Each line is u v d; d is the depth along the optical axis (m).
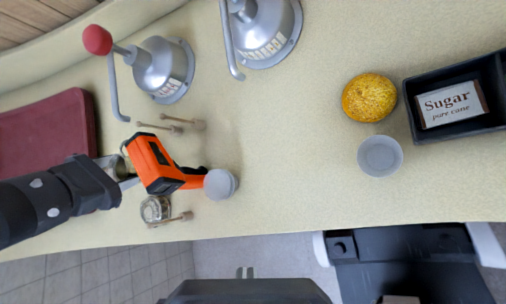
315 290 0.183
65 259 1.101
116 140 0.694
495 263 0.938
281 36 0.466
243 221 0.521
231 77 0.544
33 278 1.025
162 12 0.619
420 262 1.016
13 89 0.895
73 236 0.758
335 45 0.454
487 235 0.919
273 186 0.495
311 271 1.365
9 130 0.867
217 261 1.619
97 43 0.460
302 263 1.387
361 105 0.399
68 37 0.666
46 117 0.797
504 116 0.331
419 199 0.393
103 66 0.727
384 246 1.050
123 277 1.285
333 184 0.447
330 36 0.458
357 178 0.431
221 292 0.180
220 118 0.553
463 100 0.360
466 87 0.359
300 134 0.475
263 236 1.490
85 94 0.704
